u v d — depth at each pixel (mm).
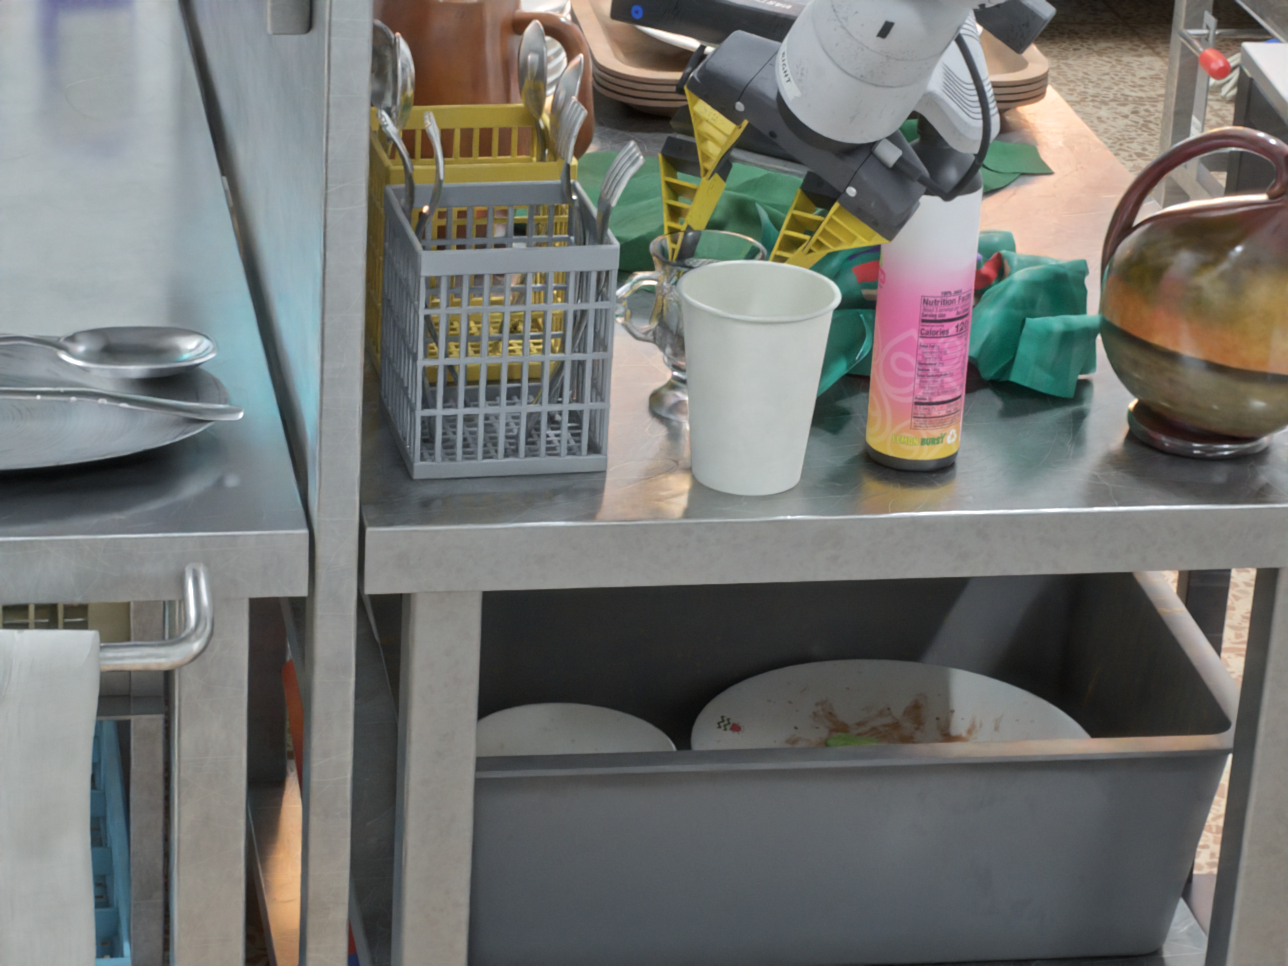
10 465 2039
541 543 2057
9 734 1976
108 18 2863
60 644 1972
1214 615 3095
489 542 2051
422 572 2051
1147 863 2367
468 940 2319
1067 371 2251
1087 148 2700
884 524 2090
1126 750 2300
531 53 2218
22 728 1976
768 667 2629
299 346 2150
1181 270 2152
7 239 2413
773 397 2073
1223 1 6226
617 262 2071
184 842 2097
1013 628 2652
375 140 2211
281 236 2240
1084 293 2286
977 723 2560
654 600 2601
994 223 2541
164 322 2295
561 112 2176
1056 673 2659
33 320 2287
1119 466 2168
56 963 2035
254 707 3243
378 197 2213
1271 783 2240
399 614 2421
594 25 2779
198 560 2024
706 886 2322
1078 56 5897
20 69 2736
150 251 2406
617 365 2270
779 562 2088
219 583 2032
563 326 2199
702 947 2347
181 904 2112
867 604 2629
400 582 2051
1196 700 2403
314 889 2118
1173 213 2171
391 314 2144
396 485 2089
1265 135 2131
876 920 2357
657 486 2107
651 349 2297
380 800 2546
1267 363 2138
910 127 2598
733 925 2341
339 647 2060
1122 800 2337
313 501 2034
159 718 2677
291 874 3127
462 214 2405
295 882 3116
